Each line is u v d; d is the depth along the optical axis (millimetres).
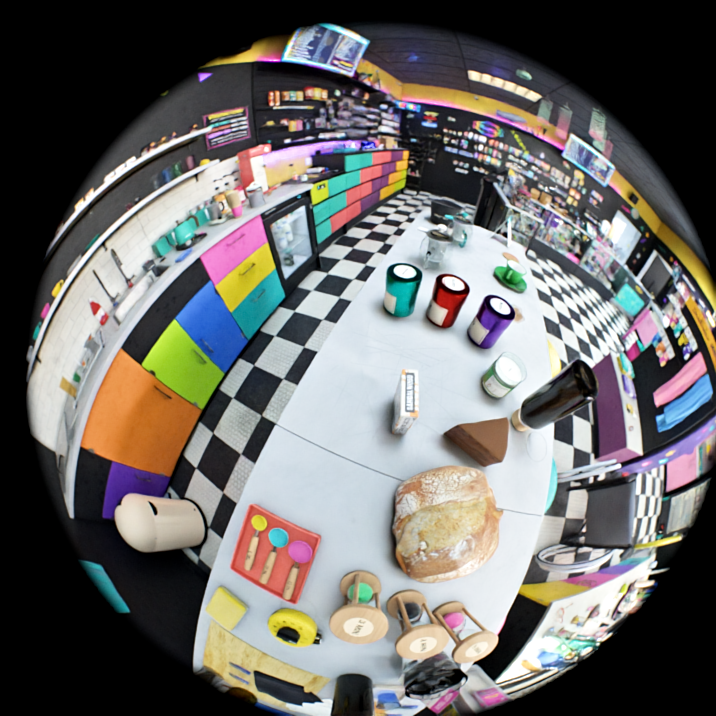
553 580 689
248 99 452
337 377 425
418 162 3411
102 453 383
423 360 453
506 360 386
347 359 446
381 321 502
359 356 451
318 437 365
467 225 633
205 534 830
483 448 303
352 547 275
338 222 2149
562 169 1890
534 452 357
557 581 628
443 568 198
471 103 1576
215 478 1051
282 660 111
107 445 428
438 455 357
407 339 479
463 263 666
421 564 206
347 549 273
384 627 126
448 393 418
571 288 2451
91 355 412
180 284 752
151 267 694
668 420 456
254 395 1359
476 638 103
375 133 2246
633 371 1086
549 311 2015
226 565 223
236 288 1169
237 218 926
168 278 651
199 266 823
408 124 2574
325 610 207
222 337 1208
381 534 289
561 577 681
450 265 650
